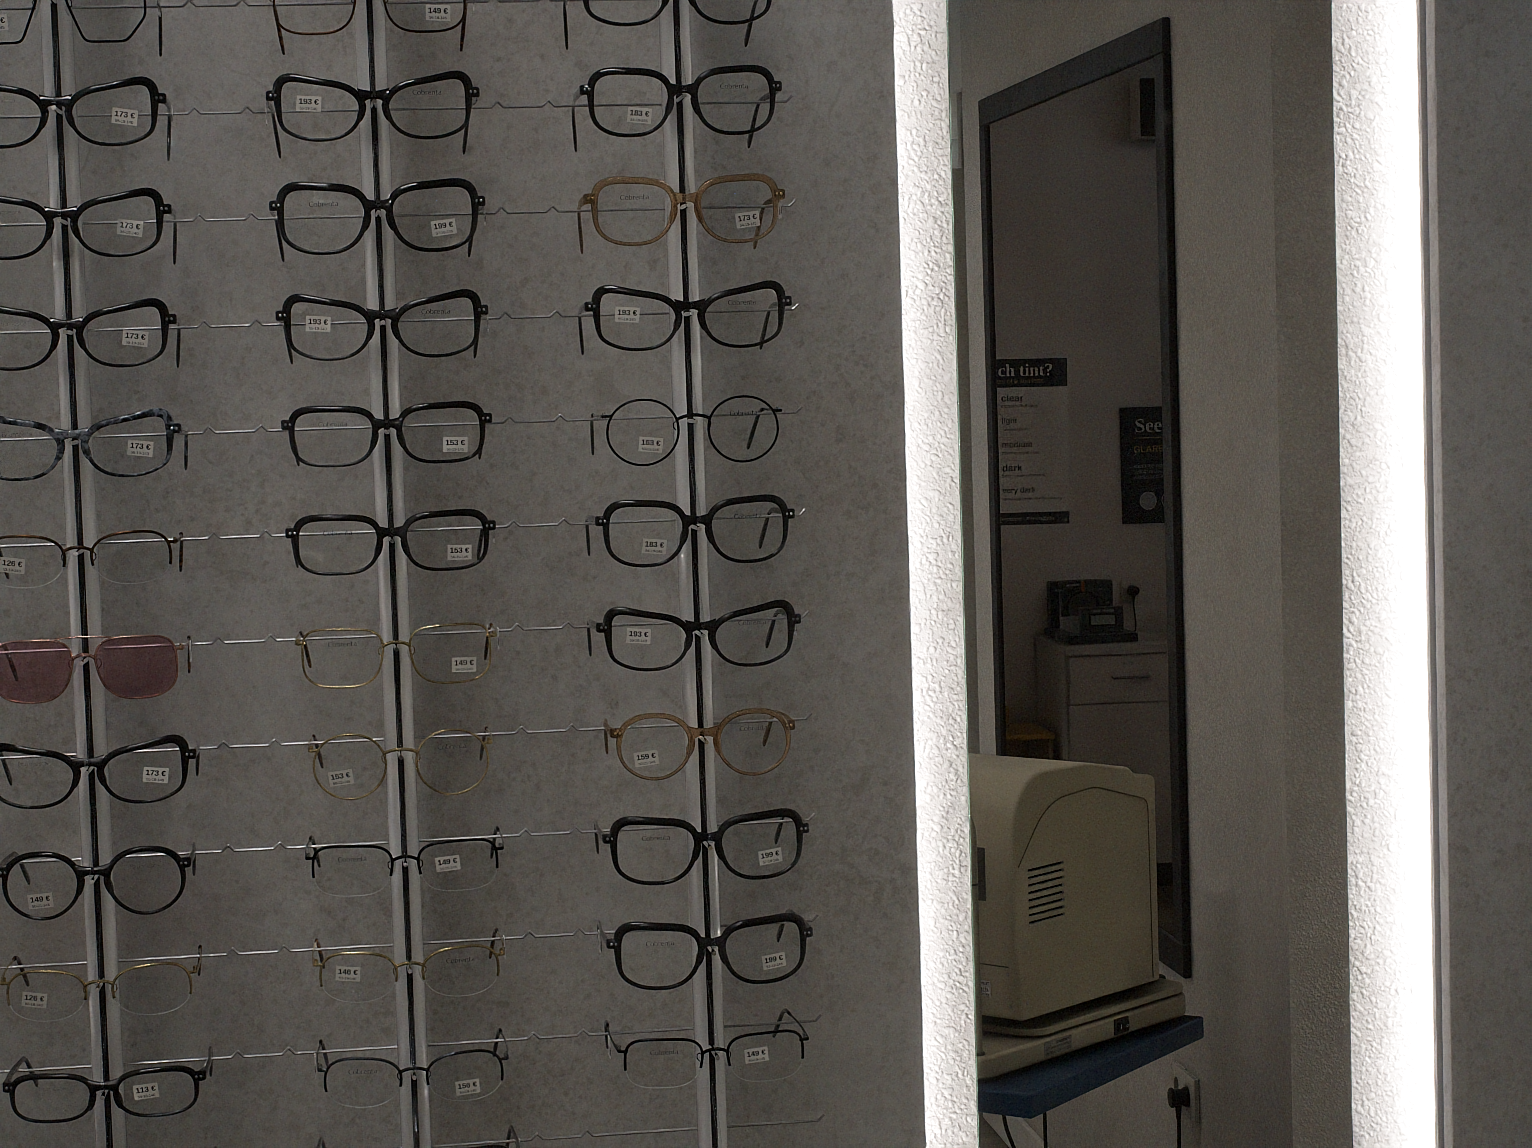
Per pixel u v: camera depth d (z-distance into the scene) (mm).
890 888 2295
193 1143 2233
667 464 2249
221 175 2189
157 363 2192
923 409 2365
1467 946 2364
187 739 2213
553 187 2224
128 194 2020
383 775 2071
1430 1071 2462
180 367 2194
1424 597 2434
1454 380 2332
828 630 2275
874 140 2255
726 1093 2288
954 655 2382
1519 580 2350
